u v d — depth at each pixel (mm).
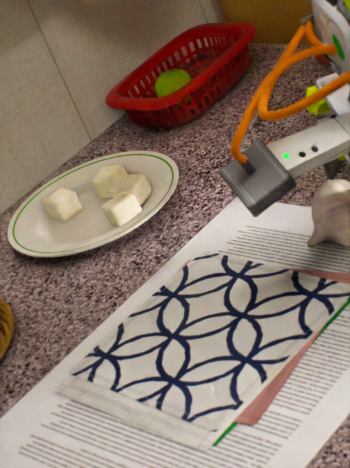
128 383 989
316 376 919
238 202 1192
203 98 1388
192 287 1080
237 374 949
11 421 1008
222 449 885
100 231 1231
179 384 964
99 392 994
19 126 1373
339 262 1041
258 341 976
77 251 1176
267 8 1535
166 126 1387
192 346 1002
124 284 1136
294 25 1522
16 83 1363
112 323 1083
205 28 1495
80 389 1007
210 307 1043
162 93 1370
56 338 1096
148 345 1026
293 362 940
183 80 1367
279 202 1166
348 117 935
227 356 973
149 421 940
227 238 1140
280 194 901
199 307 1049
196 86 1362
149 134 1405
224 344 989
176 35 1537
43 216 1289
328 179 1171
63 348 1078
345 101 1012
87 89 1440
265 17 1548
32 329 1124
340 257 1047
